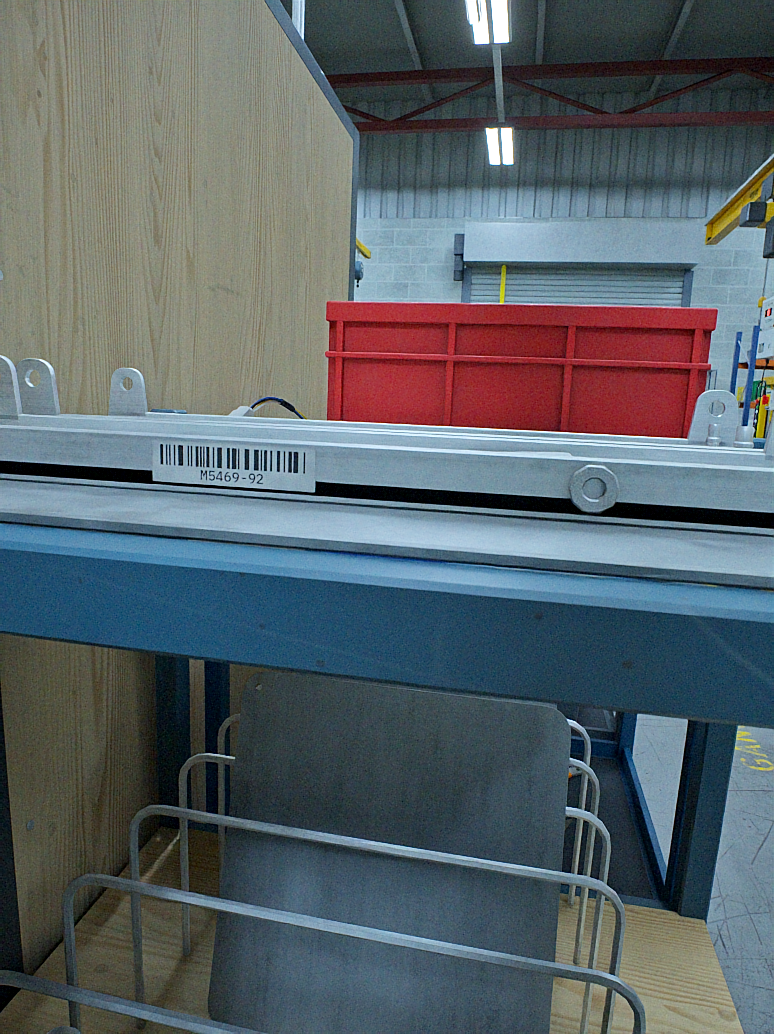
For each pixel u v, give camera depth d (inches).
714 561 7.32
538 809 23.35
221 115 38.16
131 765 33.98
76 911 30.10
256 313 45.48
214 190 38.10
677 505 9.15
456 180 376.05
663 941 29.45
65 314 26.57
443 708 24.39
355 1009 23.54
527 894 23.05
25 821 26.37
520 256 353.38
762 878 67.48
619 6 276.28
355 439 14.42
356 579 6.87
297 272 52.84
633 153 357.39
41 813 27.30
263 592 7.06
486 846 23.50
